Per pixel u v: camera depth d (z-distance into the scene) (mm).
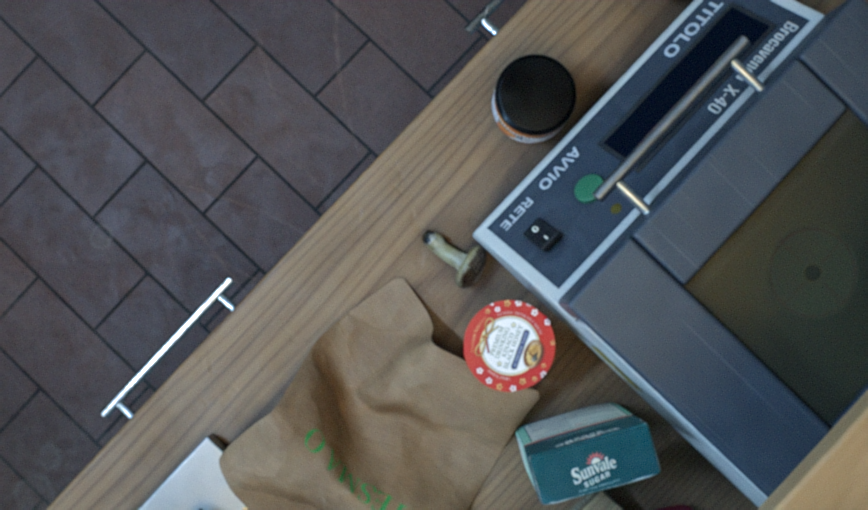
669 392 864
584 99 1104
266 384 1098
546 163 1023
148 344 1978
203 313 1192
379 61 1987
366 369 1093
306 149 1984
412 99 1986
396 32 1988
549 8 1105
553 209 994
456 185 1102
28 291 1979
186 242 1981
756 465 863
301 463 1036
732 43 984
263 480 1053
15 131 1985
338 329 1093
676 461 1097
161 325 1978
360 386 1091
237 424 1097
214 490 1070
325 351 1088
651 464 921
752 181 867
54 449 1974
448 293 1100
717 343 864
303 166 1984
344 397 1092
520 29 1105
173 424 1097
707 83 899
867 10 869
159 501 1070
